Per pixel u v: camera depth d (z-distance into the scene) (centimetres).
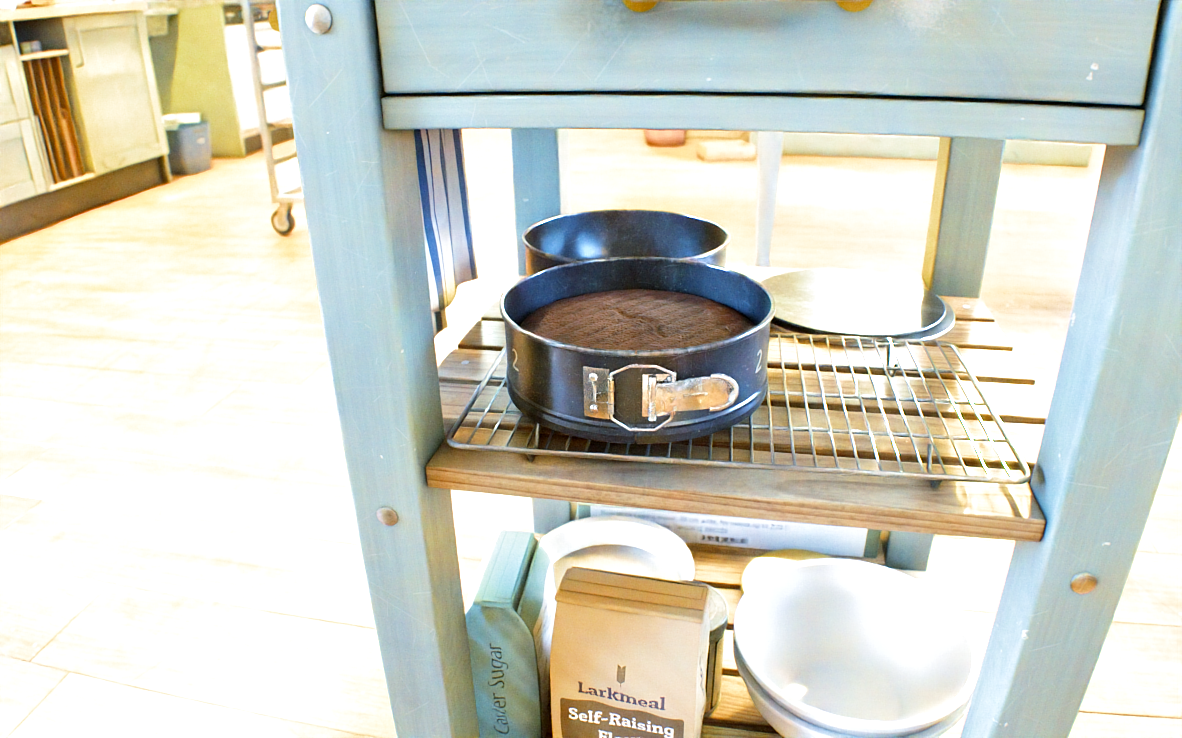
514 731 79.3
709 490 55.1
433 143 76.6
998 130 41.7
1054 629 52.7
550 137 92.4
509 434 62.8
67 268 282.3
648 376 54.4
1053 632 52.8
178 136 422.4
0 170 311.2
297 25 46.4
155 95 395.9
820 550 106.8
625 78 44.5
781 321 81.3
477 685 76.7
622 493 56.2
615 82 44.7
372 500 60.0
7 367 202.9
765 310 63.8
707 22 42.4
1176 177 39.9
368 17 45.8
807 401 66.5
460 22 45.0
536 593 76.9
